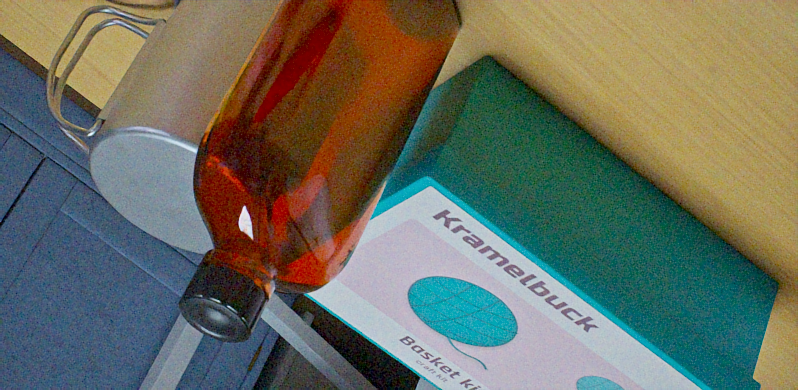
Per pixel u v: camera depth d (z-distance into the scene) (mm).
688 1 743
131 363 2377
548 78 816
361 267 846
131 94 802
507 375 877
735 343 844
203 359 2448
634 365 826
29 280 2324
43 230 2353
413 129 838
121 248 2417
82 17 883
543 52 803
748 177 821
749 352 847
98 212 2413
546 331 831
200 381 2434
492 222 778
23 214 2342
